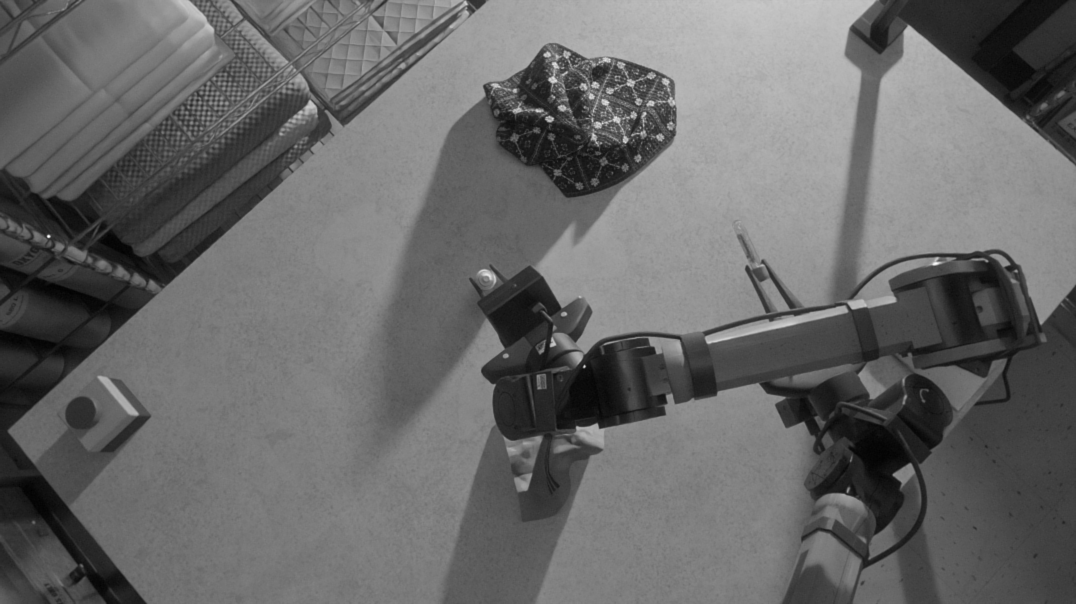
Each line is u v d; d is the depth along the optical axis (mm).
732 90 1050
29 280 1346
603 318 983
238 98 1154
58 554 1528
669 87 1040
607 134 1008
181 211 1199
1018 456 1707
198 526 931
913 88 1049
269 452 949
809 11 1075
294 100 1174
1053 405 1731
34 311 1464
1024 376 1745
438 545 924
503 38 1069
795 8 1076
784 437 949
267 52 1177
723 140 1034
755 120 1040
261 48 1178
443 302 989
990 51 1852
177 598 913
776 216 1011
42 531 1528
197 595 913
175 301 991
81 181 972
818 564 611
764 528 926
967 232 1004
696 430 952
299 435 954
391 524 930
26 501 1572
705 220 1010
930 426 677
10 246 1272
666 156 1030
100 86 879
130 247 1820
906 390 697
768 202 1015
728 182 1021
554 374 666
